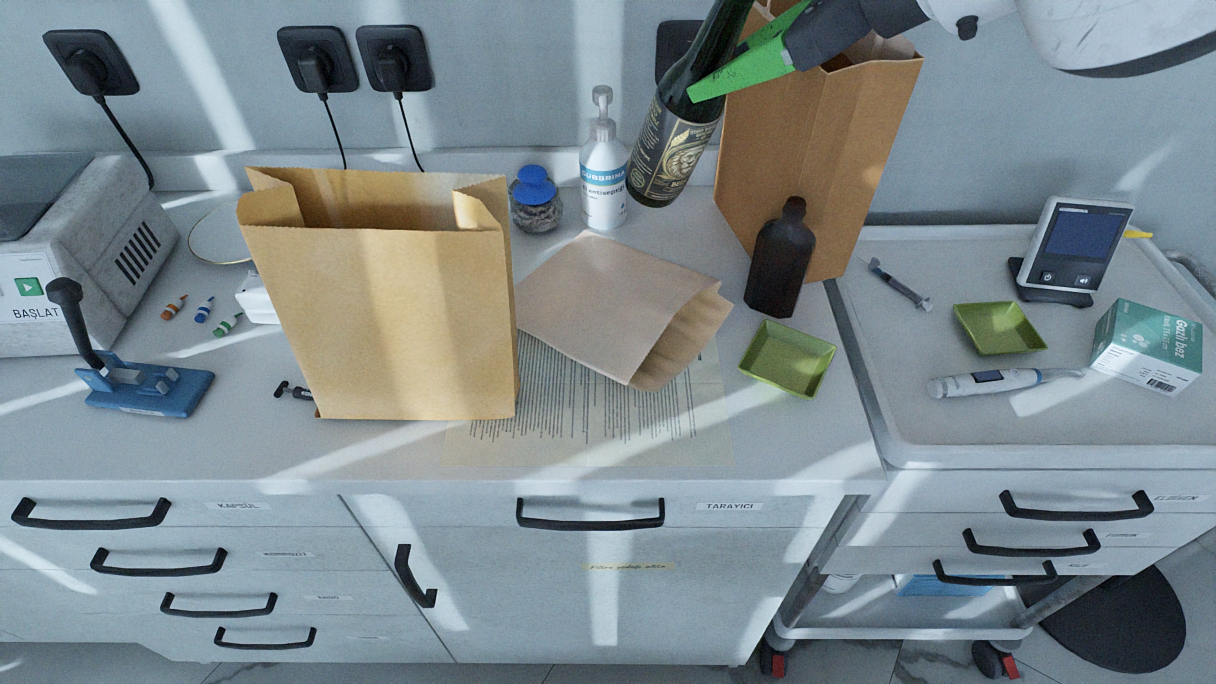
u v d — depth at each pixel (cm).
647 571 86.3
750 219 79.7
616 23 77.8
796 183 66.6
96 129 89.5
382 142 90.6
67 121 88.6
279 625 106.1
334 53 79.8
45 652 135.3
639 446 63.7
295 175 48.7
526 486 62.1
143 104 86.5
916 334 82.4
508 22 77.8
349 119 87.9
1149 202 97.1
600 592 92.6
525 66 82.0
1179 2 23.6
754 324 74.6
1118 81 82.7
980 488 74.8
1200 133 88.2
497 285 52.4
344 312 53.8
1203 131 87.9
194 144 91.1
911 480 73.5
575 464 62.5
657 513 72.9
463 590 92.6
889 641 133.6
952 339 81.7
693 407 66.8
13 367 72.3
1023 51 79.8
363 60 80.4
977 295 87.0
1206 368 77.8
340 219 52.4
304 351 57.4
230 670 132.2
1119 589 136.4
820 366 68.9
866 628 117.8
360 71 82.7
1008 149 90.4
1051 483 73.7
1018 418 73.4
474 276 51.4
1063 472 71.7
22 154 91.6
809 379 68.3
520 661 121.5
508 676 130.5
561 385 69.1
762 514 72.8
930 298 86.8
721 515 73.1
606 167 79.2
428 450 63.9
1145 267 90.1
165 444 65.0
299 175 48.7
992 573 94.6
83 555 84.1
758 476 61.2
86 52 80.0
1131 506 77.8
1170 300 85.7
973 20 35.7
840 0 38.6
